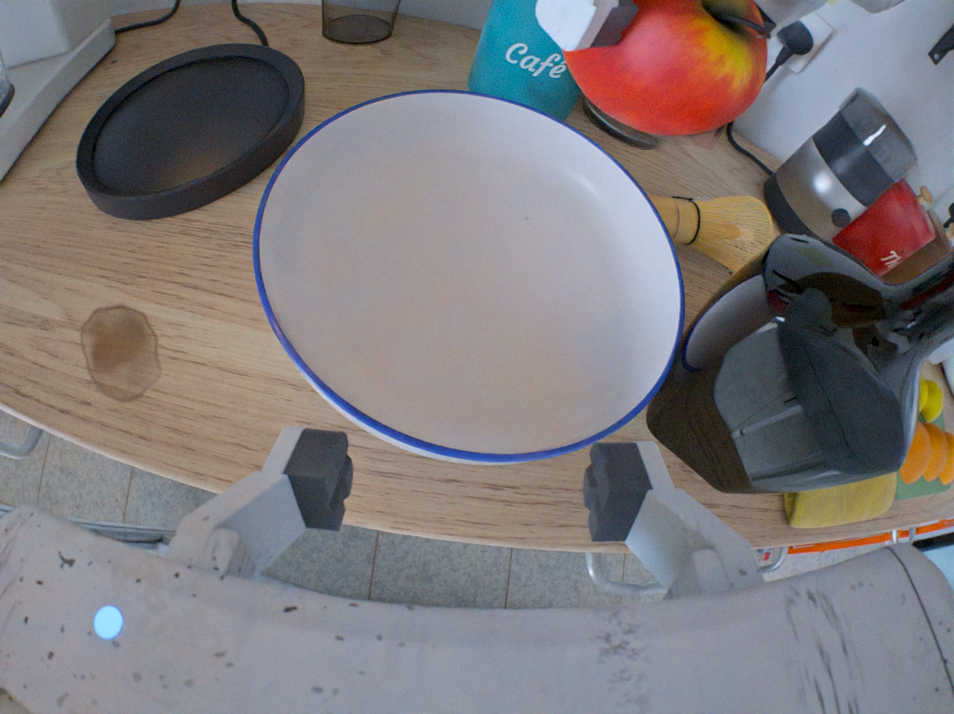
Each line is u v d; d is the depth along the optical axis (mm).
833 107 346
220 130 237
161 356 196
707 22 77
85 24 205
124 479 878
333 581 941
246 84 257
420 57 332
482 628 51
